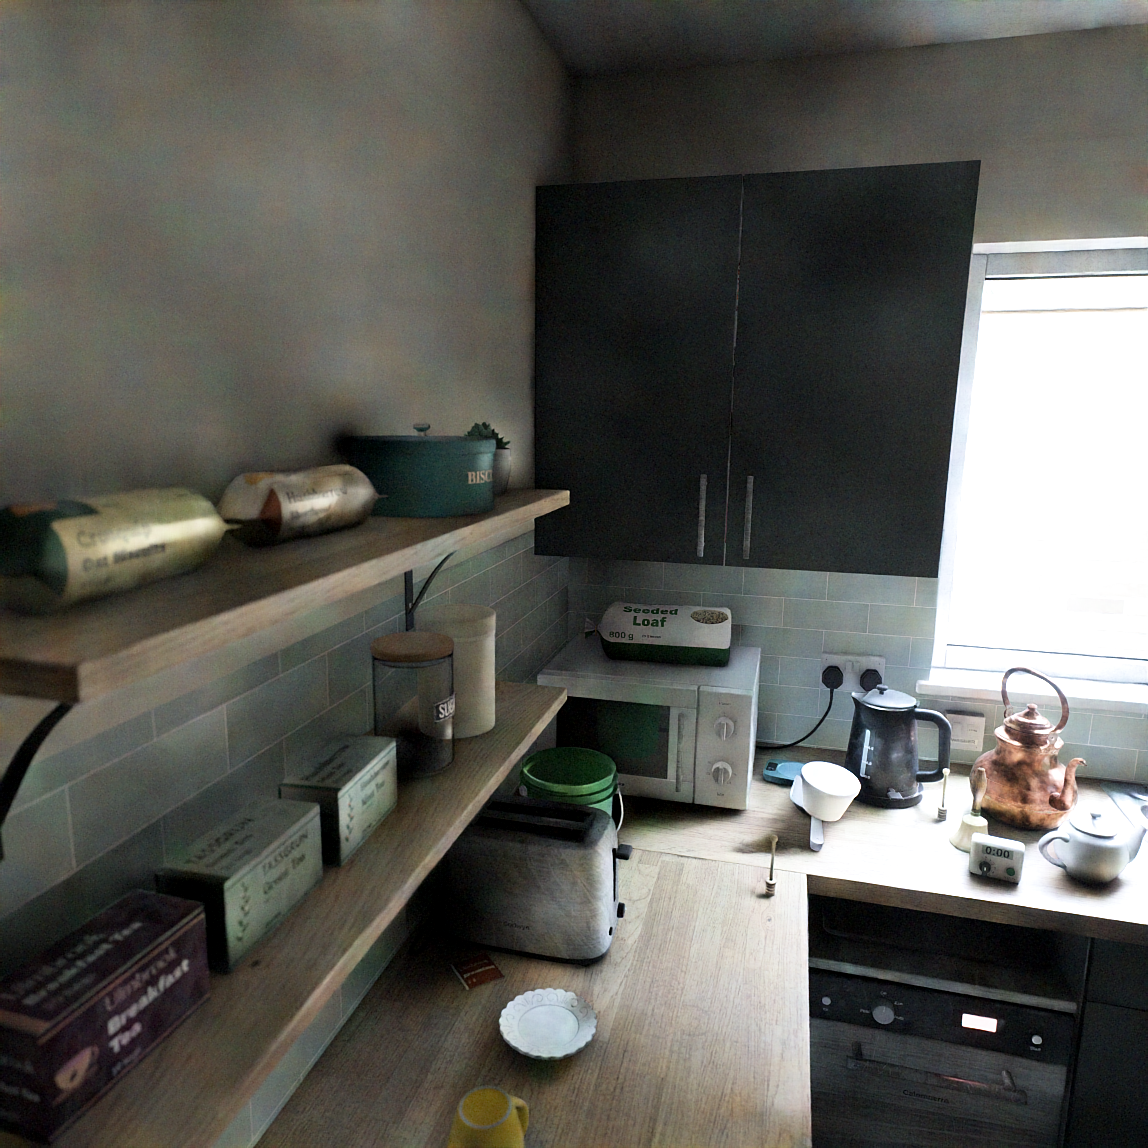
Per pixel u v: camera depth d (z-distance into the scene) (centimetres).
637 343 175.7
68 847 70.2
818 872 157.5
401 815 94.7
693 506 178.9
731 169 195.6
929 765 205.6
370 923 75.1
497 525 100.6
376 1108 103.9
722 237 167.7
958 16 168.5
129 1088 57.1
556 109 188.4
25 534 49.6
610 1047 114.1
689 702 176.8
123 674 45.0
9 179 61.6
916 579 201.8
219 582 61.5
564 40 180.7
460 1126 89.2
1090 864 153.0
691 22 171.7
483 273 151.9
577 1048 110.4
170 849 82.0
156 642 47.2
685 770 179.8
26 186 63.0
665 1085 107.9
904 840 169.7
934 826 175.6
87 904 72.6
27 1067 51.8
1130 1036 151.6
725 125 194.3
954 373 161.7
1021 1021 154.7
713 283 169.7
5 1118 53.3
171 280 77.6
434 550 83.2
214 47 81.4
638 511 182.2
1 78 60.6
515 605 181.4
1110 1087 154.2
